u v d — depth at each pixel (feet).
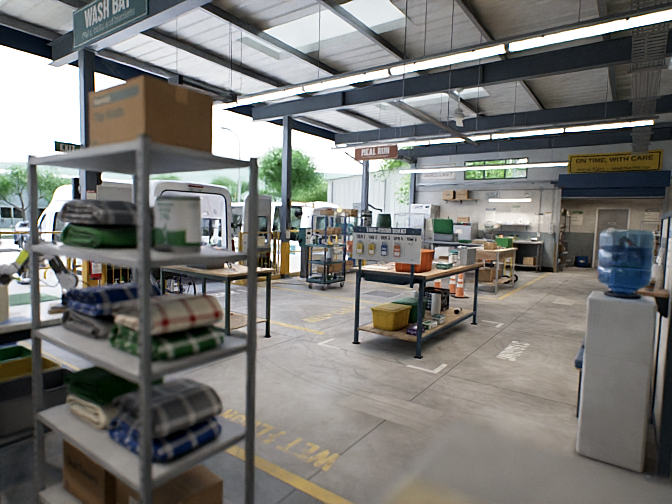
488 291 28.509
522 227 42.927
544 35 12.055
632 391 7.745
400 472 7.622
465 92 30.560
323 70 24.292
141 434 4.505
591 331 8.083
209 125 5.525
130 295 5.982
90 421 5.888
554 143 40.539
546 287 31.123
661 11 10.516
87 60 19.511
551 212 41.320
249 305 5.673
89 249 5.545
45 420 6.033
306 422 9.400
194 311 5.199
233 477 7.339
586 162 39.587
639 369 7.669
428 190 48.647
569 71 20.532
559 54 20.706
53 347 14.124
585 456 8.327
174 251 5.363
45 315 6.737
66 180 112.789
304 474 7.482
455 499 1.355
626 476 1.528
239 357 13.641
